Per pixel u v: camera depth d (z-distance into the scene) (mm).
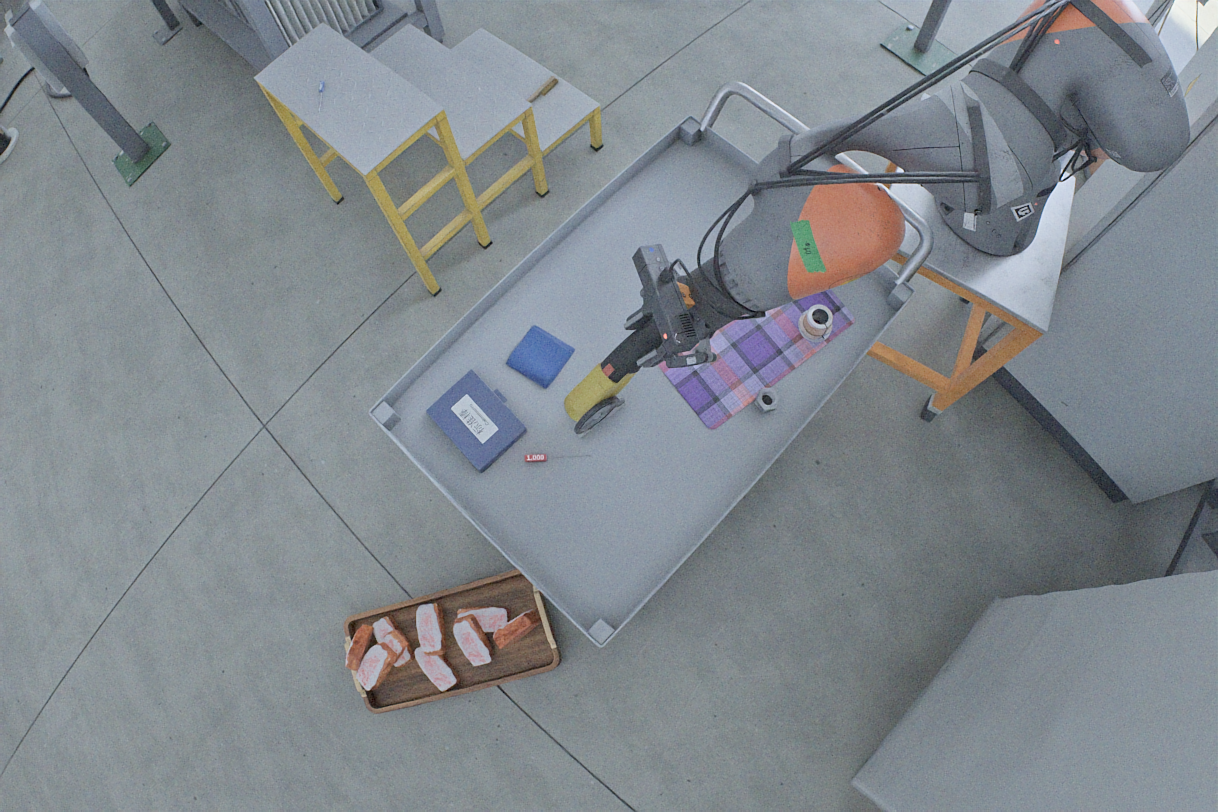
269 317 1922
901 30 2147
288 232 1992
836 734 1612
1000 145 589
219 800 1577
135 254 2004
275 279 1952
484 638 1635
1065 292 1346
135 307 1952
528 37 2157
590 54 2129
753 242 739
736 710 1637
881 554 1721
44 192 2115
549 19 2178
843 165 694
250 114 2127
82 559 1749
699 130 1120
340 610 1713
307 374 1874
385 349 1885
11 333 1958
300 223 1998
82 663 1668
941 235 1237
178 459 1821
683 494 1002
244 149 2087
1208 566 1663
